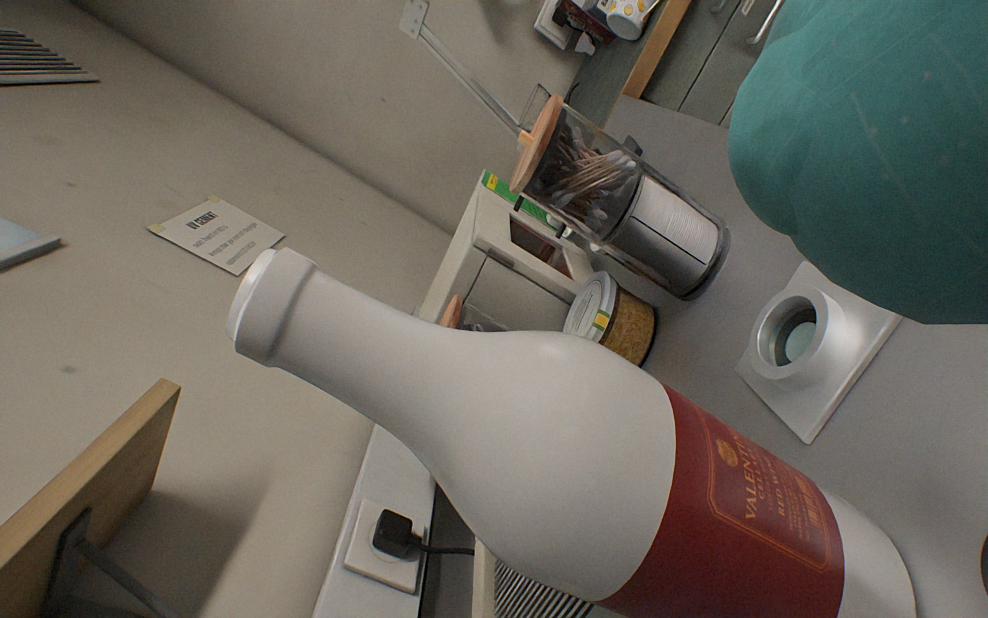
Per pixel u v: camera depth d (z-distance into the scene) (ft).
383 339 0.512
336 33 4.614
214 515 1.724
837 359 0.876
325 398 2.455
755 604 0.558
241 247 3.002
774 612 0.566
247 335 0.478
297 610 1.640
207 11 4.501
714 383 1.186
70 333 1.956
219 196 3.331
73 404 1.754
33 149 2.667
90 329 2.017
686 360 1.328
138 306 2.239
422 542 1.930
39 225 2.290
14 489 1.480
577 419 0.501
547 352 0.549
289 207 3.771
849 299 0.904
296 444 2.146
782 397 0.956
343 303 0.512
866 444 0.790
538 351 0.549
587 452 0.493
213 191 3.337
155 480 1.706
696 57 3.021
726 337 1.212
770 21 2.854
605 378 0.539
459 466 0.513
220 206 3.218
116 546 1.503
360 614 1.584
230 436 1.995
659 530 0.512
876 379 0.818
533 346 0.556
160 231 2.694
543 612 1.053
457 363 0.526
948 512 0.659
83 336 1.976
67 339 1.930
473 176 5.173
